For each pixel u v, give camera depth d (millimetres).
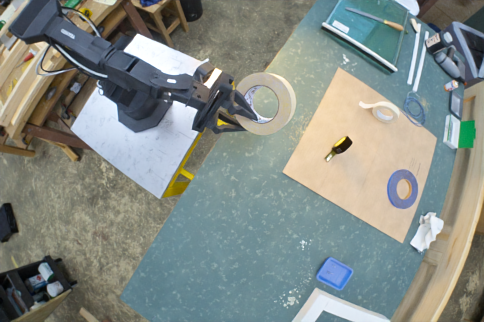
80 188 1383
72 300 1140
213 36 1731
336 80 698
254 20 1788
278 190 610
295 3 1866
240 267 552
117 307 1171
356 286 539
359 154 637
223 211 591
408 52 760
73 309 1118
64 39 248
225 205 595
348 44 711
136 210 1371
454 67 697
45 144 1450
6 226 1147
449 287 503
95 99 633
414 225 588
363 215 591
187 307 513
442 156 651
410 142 654
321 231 583
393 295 527
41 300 975
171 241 563
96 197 1375
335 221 591
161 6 1311
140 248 1306
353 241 576
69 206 1341
